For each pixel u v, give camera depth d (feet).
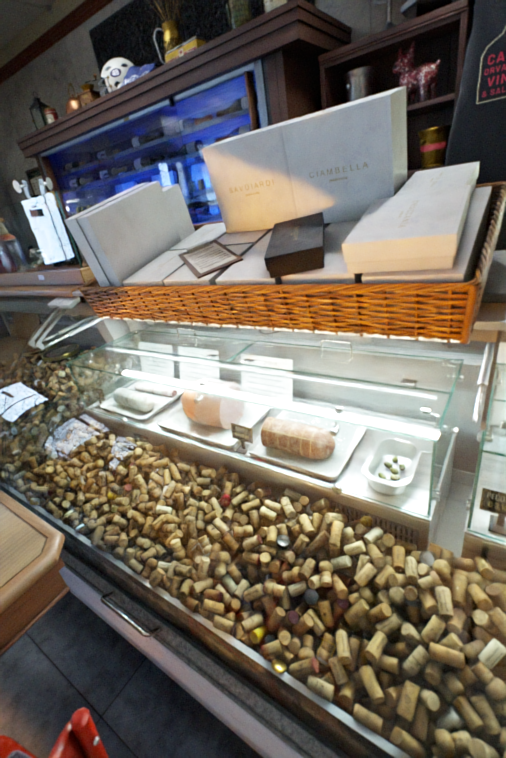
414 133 7.414
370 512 2.794
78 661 4.311
